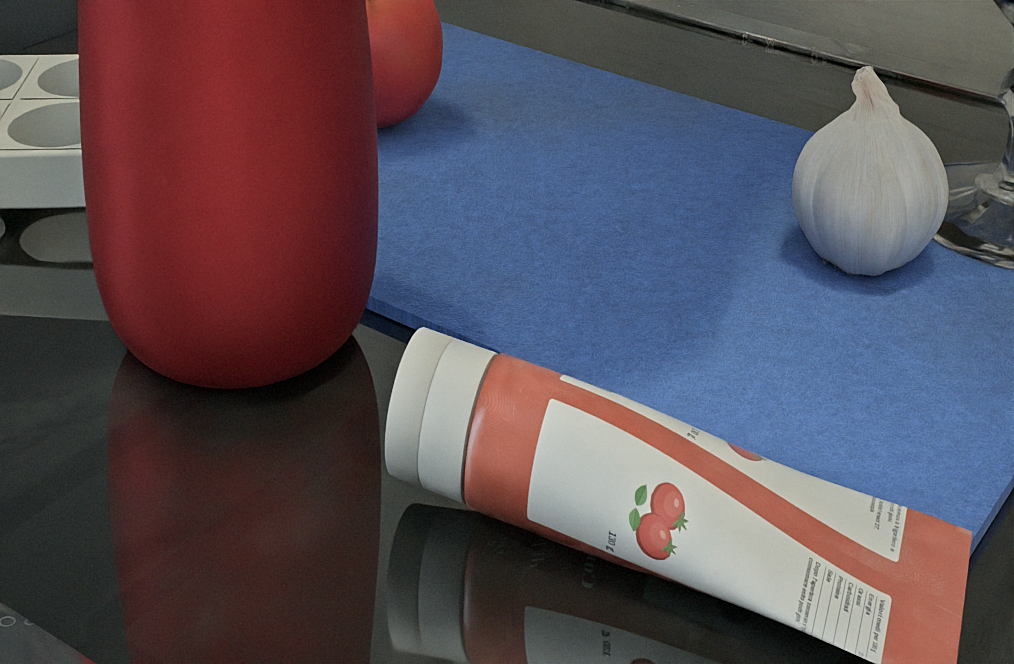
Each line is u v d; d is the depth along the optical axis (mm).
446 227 549
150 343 452
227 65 418
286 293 444
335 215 447
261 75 422
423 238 541
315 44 429
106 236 448
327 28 432
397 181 579
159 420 491
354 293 465
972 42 744
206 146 424
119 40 423
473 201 567
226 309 441
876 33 770
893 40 766
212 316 442
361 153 454
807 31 791
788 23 796
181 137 424
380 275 518
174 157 426
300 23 424
